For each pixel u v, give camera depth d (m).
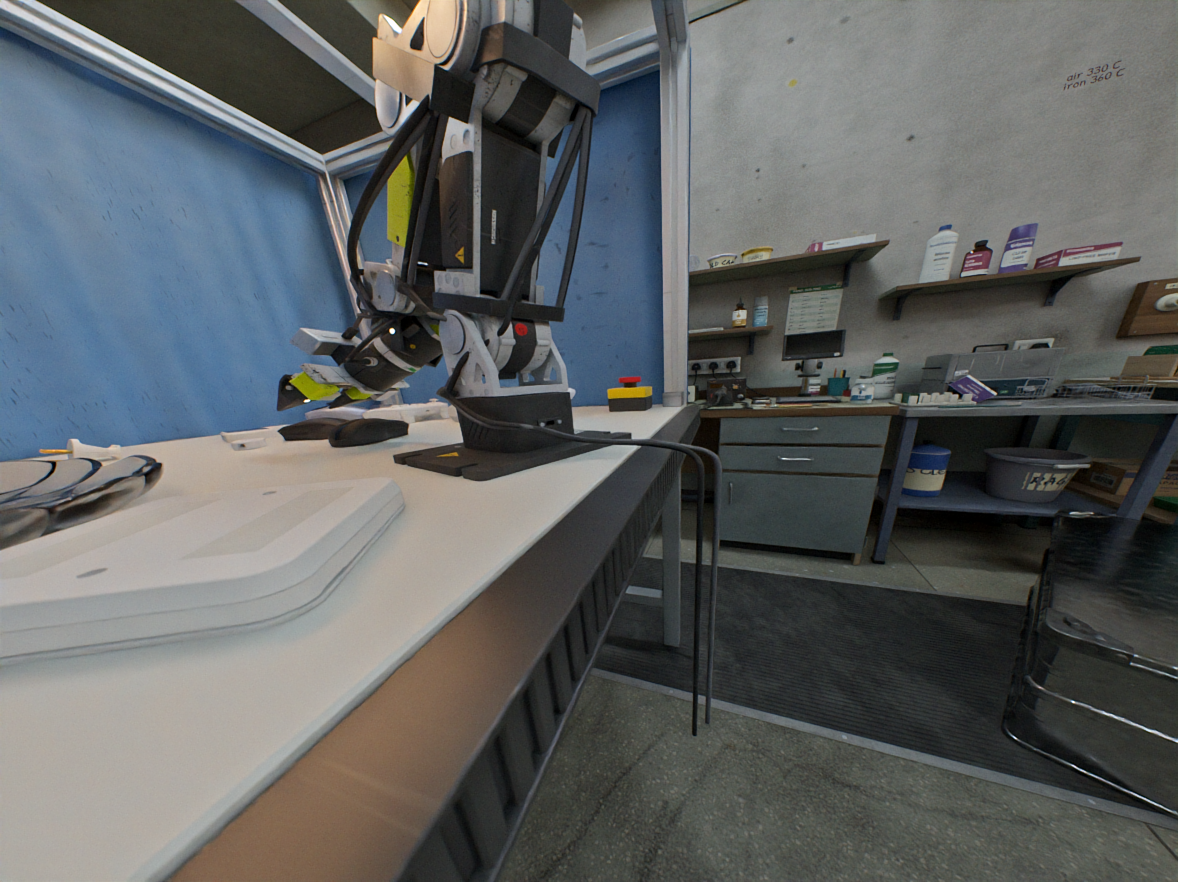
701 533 0.299
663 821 0.606
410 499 0.209
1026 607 1.052
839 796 0.626
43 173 0.513
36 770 0.064
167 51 1.621
